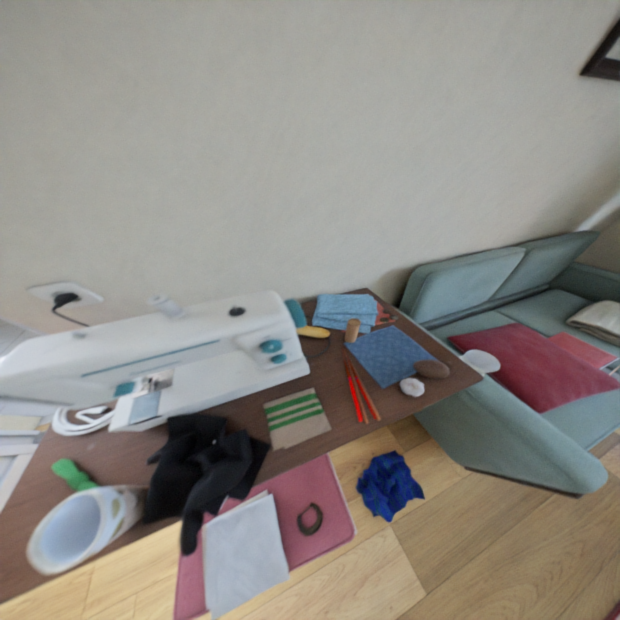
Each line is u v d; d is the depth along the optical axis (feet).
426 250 2.480
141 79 0.789
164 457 1.011
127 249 1.272
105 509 0.777
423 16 0.914
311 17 0.811
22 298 1.288
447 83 1.154
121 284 1.446
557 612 1.872
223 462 0.994
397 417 1.308
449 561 2.120
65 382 0.750
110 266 1.319
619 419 2.065
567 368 2.165
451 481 2.635
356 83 1.018
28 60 0.682
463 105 1.279
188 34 0.746
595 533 2.251
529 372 2.143
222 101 0.909
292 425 1.273
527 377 2.114
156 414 1.135
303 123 1.072
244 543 1.398
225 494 0.967
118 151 0.921
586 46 1.252
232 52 0.812
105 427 1.299
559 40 1.176
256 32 0.794
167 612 1.916
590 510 2.395
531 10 1.026
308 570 2.094
